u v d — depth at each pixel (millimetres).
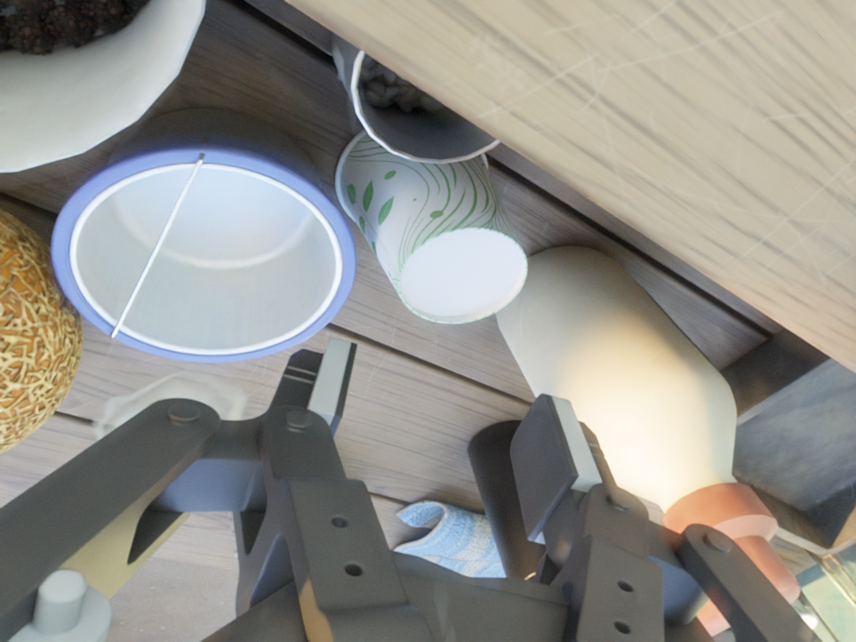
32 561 80
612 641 91
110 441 103
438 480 551
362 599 84
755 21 116
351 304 410
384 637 77
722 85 123
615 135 125
